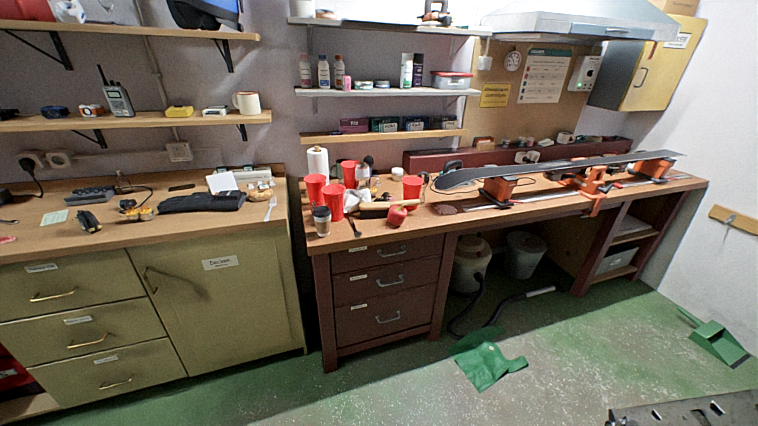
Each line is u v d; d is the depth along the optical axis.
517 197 1.426
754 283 1.627
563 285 2.098
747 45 1.551
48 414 1.254
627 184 1.621
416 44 1.415
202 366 1.323
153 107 1.190
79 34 1.024
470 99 1.628
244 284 1.189
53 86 1.064
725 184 1.692
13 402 1.202
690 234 1.873
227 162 1.382
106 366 1.158
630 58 1.672
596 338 1.717
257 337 1.347
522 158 1.763
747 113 1.579
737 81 1.600
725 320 1.760
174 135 1.243
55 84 1.063
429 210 1.275
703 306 1.852
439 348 1.617
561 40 1.668
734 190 1.660
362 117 1.495
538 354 1.610
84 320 1.040
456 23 1.431
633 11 1.307
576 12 1.187
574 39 1.671
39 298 0.926
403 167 1.678
